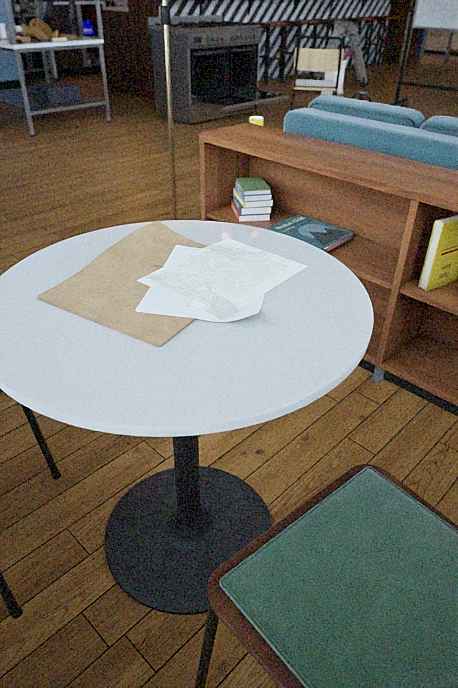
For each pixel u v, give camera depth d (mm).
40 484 1526
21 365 787
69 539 1378
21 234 2998
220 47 5115
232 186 2311
